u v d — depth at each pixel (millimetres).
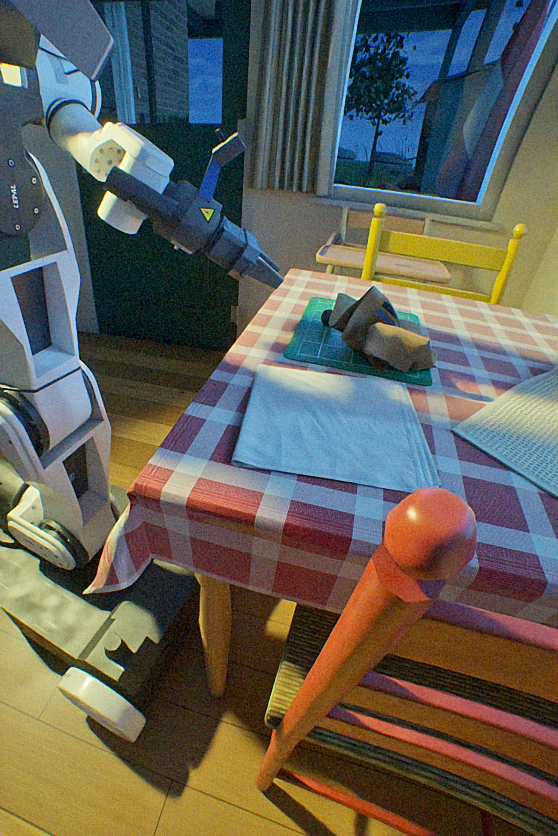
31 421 586
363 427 446
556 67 1169
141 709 774
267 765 557
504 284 919
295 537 337
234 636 981
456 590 325
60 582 891
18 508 851
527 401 518
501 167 1353
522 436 450
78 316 2343
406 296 857
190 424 441
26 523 820
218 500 354
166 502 360
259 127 1404
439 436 447
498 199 1417
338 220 1633
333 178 1486
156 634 790
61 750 751
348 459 401
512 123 1274
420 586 143
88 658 720
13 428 582
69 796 695
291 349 597
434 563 121
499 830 689
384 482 378
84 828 663
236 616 1026
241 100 1446
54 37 161
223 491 364
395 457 407
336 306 603
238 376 529
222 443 419
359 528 335
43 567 919
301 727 343
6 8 350
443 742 307
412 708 244
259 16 1276
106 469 785
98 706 667
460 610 160
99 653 729
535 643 150
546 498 371
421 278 1099
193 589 883
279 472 388
